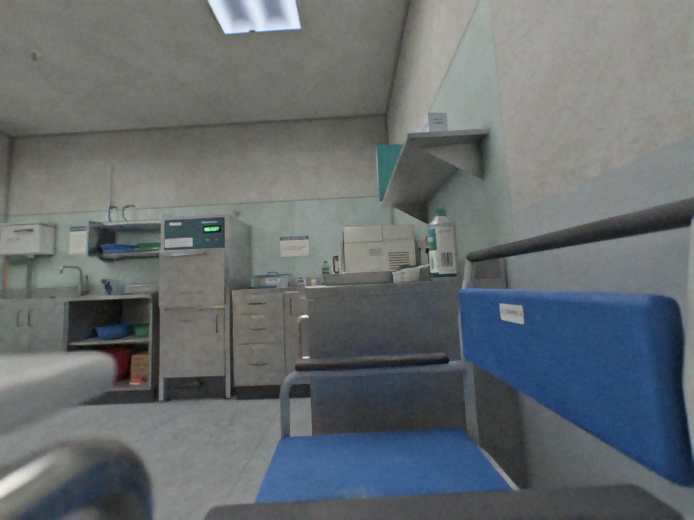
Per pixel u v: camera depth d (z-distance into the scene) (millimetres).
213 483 1379
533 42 699
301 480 552
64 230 3140
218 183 3136
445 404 844
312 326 888
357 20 2010
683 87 395
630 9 462
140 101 2753
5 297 3073
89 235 2807
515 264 821
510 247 580
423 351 859
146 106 2831
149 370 2403
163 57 2250
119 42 2098
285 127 3171
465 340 722
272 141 3160
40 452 85
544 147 678
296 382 2340
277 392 2404
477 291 653
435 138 949
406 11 1960
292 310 2393
